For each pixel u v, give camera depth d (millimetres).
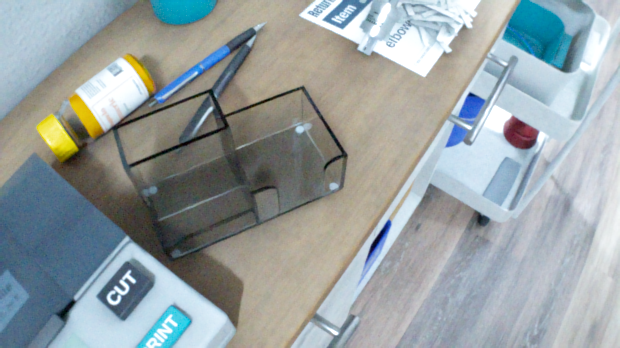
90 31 444
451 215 1298
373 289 1186
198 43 441
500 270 1214
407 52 440
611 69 1634
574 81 959
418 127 395
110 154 375
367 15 423
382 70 427
